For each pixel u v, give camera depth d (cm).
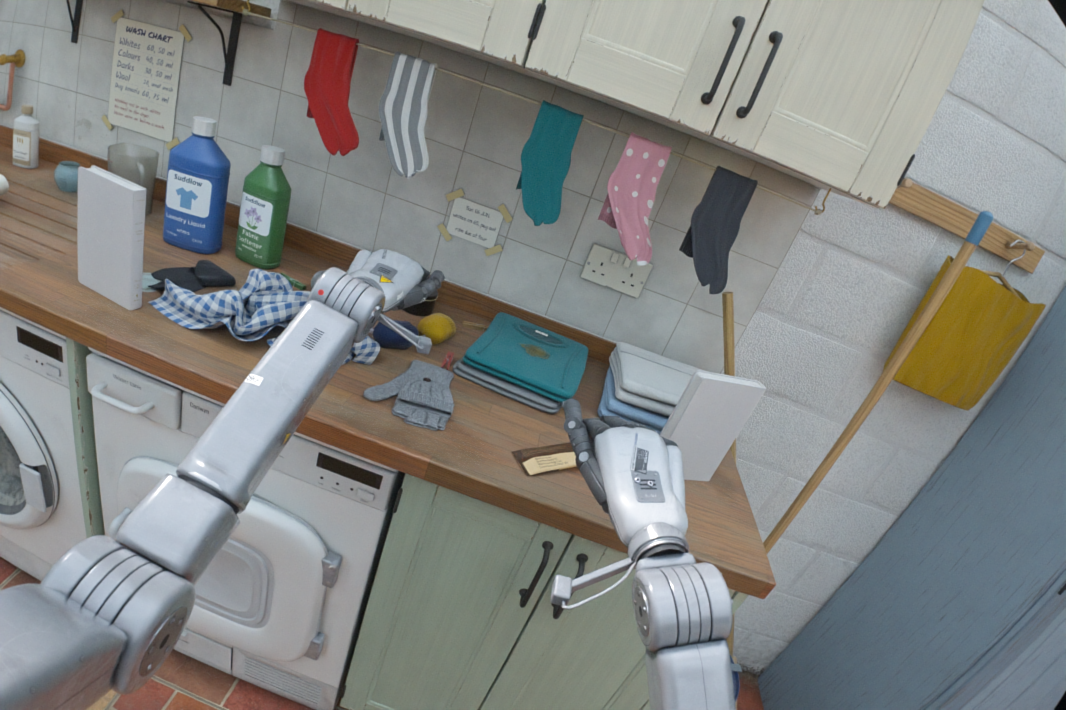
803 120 81.8
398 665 108.4
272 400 59.4
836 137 81.9
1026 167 104.2
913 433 133.6
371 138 122.7
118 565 43.7
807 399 134.2
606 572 56.9
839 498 144.5
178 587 45.1
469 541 91.2
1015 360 121.6
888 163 82.0
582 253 126.5
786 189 114.2
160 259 108.7
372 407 88.9
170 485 51.0
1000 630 98.6
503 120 117.1
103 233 85.1
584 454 67.4
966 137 104.5
